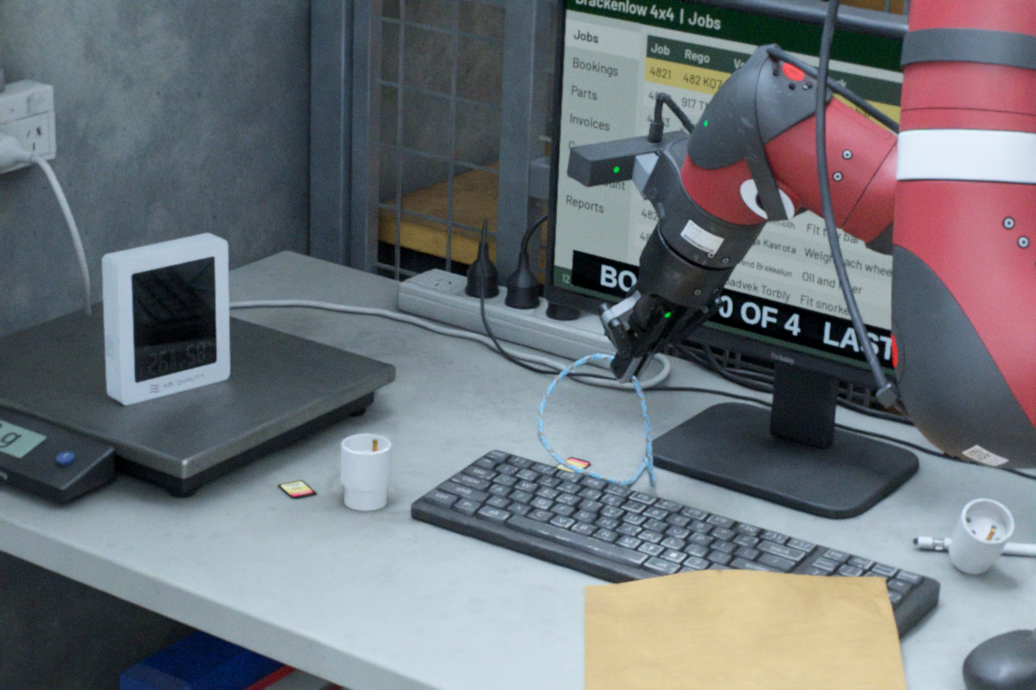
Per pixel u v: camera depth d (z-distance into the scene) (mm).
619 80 2066
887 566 1850
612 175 1898
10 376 2098
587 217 2129
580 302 2162
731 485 2036
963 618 1824
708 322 2083
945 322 1408
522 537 1901
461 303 2389
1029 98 1403
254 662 2400
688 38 2012
